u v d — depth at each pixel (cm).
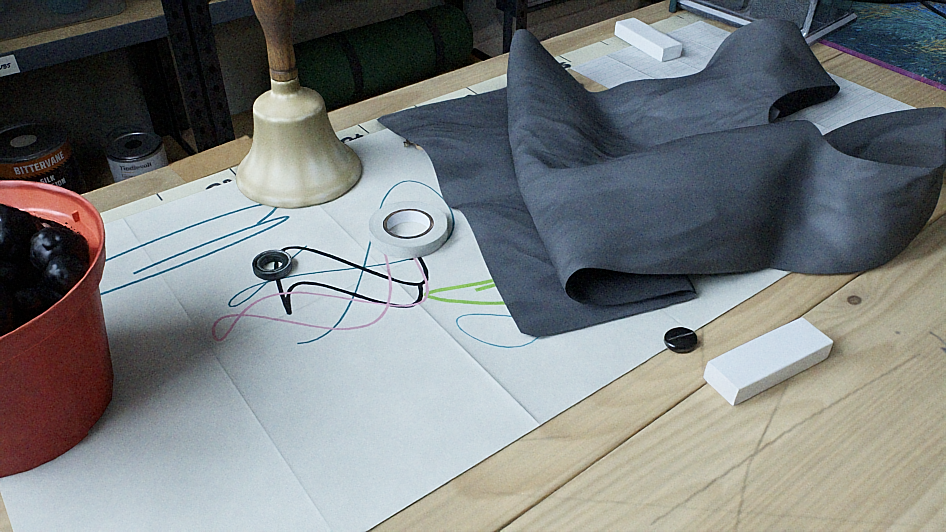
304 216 49.3
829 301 43.9
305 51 178.1
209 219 48.9
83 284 31.1
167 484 34.0
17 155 143.1
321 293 43.7
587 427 36.9
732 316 42.9
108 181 164.7
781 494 34.1
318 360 39.8
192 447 35.6
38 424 33.1
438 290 44.0
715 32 72.2
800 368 39.3
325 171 50.4
